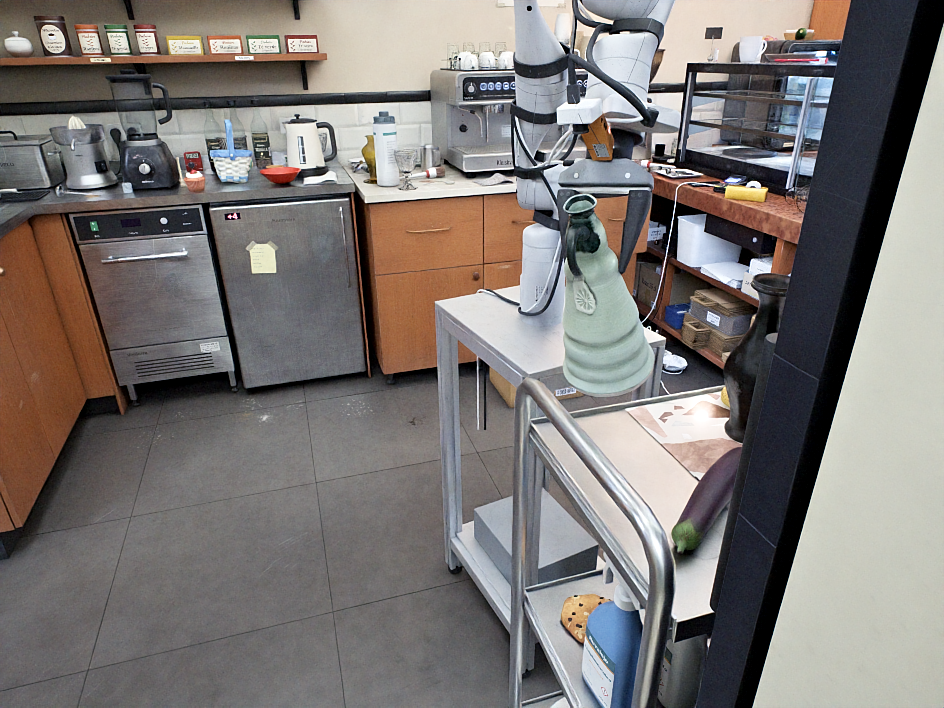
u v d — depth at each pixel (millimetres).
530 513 1293
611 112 650
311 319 2721
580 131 624
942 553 277
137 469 2308
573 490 822
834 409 357
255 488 2198
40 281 2282
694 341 2854
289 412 2663
